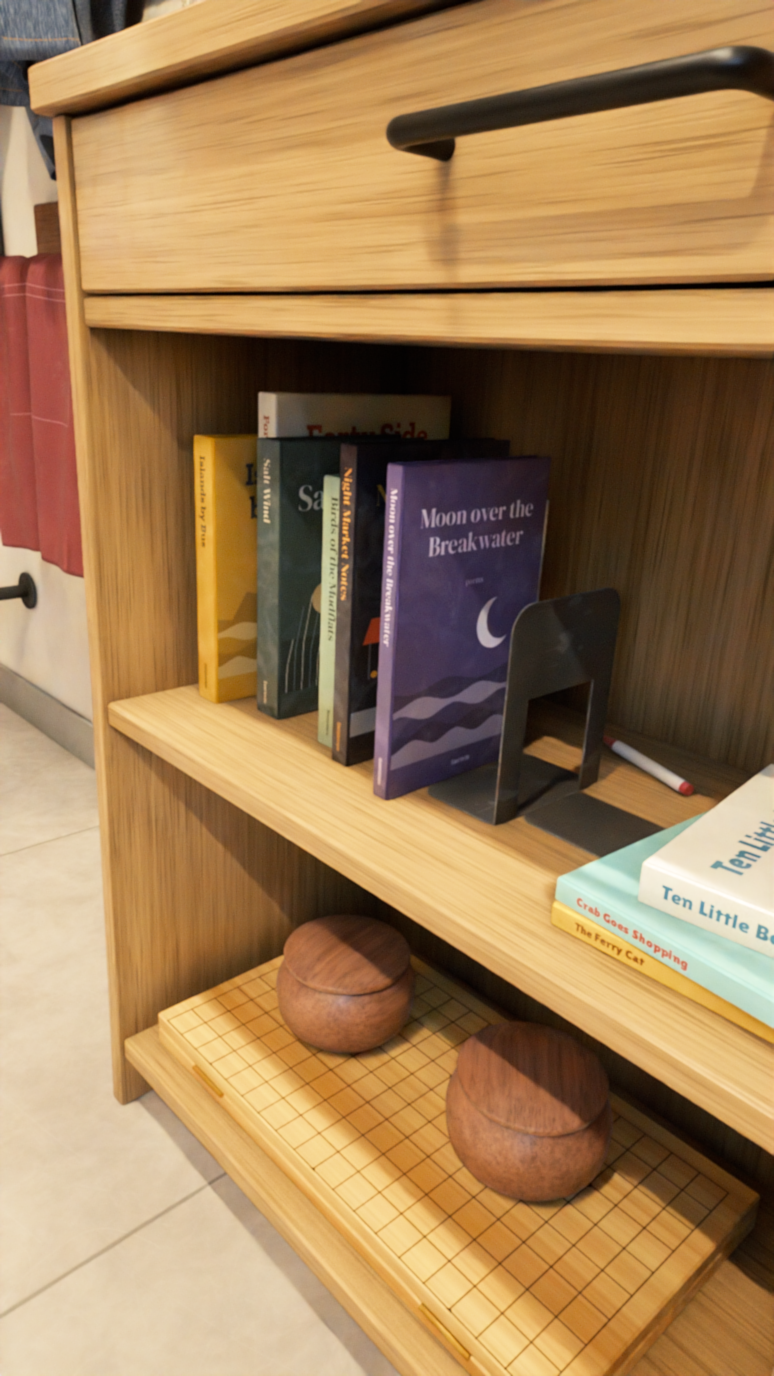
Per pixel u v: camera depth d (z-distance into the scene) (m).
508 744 0.535
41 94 0.576
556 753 0.657
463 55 0.360
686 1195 0.652
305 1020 0.736
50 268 1.055
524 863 0.512
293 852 0.886
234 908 0.855
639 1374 0.567
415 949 0.948
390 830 0.540
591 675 0.573
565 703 0.750
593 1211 0.636
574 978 0.419
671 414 0.637
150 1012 0.822
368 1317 0.593
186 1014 0.799
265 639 0.682
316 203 0.434
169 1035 0.790
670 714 0.681
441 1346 0.576
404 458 0.577
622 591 0.691
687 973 0.405
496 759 0.638
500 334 0.374
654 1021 0.395
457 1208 0.632
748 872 0.428
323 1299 0.675
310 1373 0.628
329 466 0.657
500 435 0.748
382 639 0.548
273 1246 0.711
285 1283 0.685
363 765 0.623
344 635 0.593
